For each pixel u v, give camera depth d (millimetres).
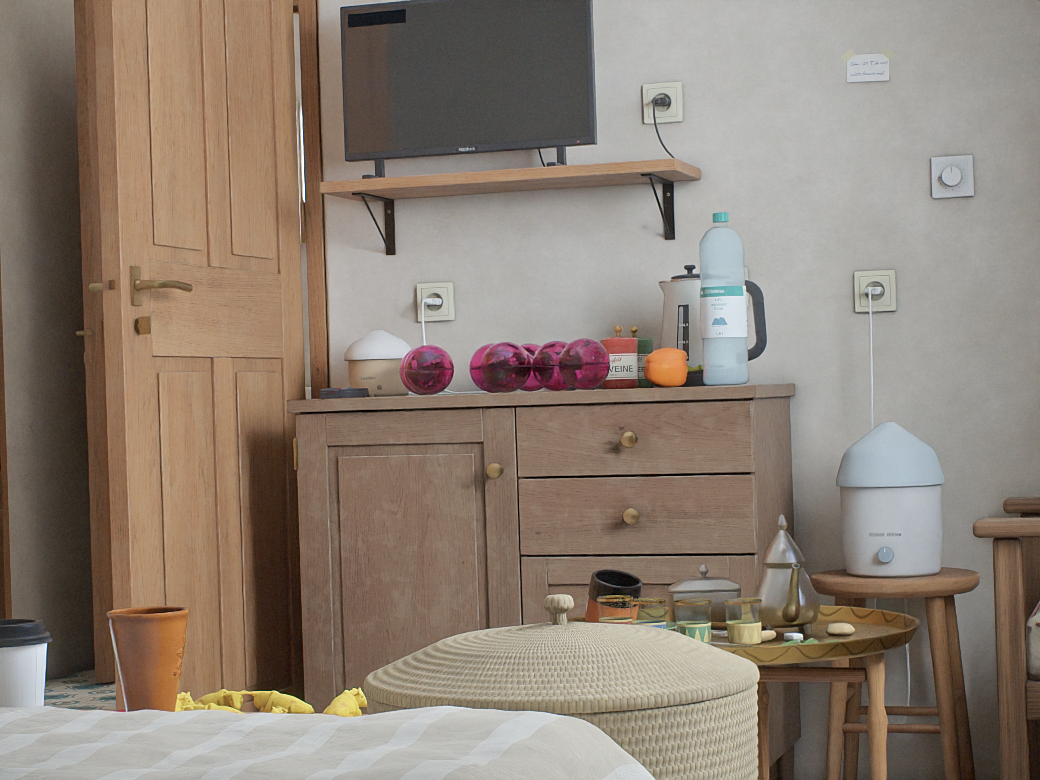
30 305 6197
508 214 4391
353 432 4066
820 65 4187
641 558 3891
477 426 3988
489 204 4404
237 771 1573
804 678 3252
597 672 1959
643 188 4301
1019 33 4068
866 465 3868
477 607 3993
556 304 4360
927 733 3829
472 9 4276
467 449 4002
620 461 3902
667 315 4073
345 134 4365
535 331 4375
